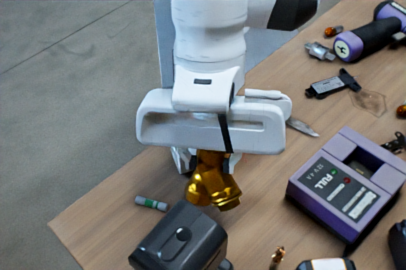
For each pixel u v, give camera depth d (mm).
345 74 828
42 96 2056
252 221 659
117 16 2425
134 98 2006
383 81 828
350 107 792
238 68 492
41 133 1907
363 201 602
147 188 710
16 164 1807
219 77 480
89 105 1997
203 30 463
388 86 819
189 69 493
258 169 719
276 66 874
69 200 1677
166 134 575
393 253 606
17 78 2149
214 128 554
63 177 1748
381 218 648
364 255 614
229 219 664
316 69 861
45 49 2281
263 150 554
